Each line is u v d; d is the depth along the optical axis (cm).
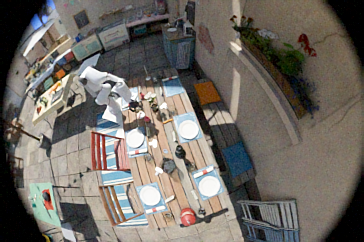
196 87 173.8
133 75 249.8
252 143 126.2
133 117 123.4
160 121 122.1
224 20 96.0
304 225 39.5
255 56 82.9
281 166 82.6
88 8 165.4
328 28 15.4
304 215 44.2
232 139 145.4
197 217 83.4
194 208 87.4
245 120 130.4
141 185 94.9
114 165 167.7
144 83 143.5
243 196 151.0
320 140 41.5
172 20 270.7
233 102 145.5
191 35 178.1
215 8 96.8
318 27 20.8
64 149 168.5
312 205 39.3
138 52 290.6
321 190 35.0
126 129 117.5
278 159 86.4
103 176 157.5
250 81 102.3
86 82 77.9
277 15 41.8
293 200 60.9
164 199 90.5
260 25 60.6
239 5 65.9
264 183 110.8
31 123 186.0
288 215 61.0
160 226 78.1
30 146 150.1
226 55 123.7
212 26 121.9
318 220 27.3
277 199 86.2
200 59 199.3
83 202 128.9
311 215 36.5
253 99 106.6
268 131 95.8
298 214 51.7
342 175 20.5
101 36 245.4
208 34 139.8
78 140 181.4
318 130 42.9
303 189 53.4
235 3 68.1
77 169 155.6
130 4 229.2
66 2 96.3
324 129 38.0
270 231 77.0
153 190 92.6
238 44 96.4
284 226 60.6
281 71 50.5
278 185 86.4
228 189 157.5
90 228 105.9
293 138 63.9
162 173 100.9
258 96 98.1
